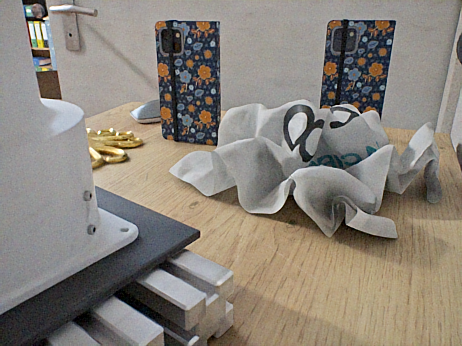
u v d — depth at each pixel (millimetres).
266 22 806
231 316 241
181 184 436
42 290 205
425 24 714
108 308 202
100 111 1027
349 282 285
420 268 300
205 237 339
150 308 237
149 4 876
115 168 478
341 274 293
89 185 235
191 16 854
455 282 285
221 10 827
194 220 365
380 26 513
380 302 266
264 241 333
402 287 280
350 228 352
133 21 903
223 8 824
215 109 529
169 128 562
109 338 194
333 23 520
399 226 355
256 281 286
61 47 995
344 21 516
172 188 427
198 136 552
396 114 786
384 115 794
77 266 219
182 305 205
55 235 208
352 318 253
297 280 287
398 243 330
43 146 191
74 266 217
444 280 287
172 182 441
